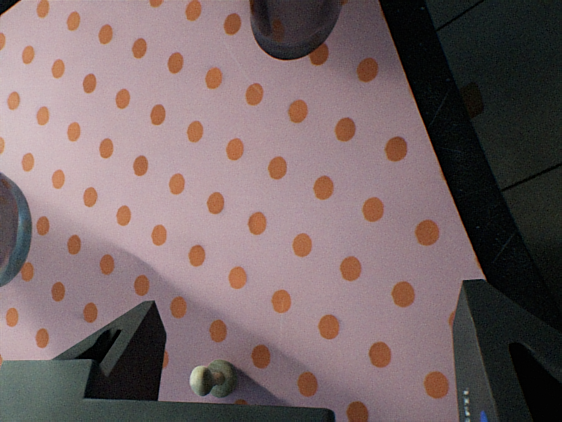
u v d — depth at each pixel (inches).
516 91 42.10
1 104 16.35
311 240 12.64
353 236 12.31
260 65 13.44
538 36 42.10
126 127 14.71
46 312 15.20
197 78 14.04
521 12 42.58
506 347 4.30
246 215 13.26
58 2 15.86
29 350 15.31
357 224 12.30
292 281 12.73
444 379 11.43
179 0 14.41
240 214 13.32
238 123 13.53
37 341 15.23
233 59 13.72
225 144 13.61
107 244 14.64
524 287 11.14
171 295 13.83
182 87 14.18
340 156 12.56
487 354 4.31
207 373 9.07
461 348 4.89
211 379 9.08
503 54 42.61
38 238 15.49
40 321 15.25
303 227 12.74
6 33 16.48
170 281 13.87
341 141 12.58
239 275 13.21
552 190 40.83
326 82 12.81
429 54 12.10
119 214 14.58
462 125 11.75
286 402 12.56
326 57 12.86
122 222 14.53
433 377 11.51
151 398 5.95
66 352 5.47
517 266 11.20
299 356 12.54
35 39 16.07
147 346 5.87
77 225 15.04
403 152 12.07
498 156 42.03
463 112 11.76
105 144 14.91
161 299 13.92
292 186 12.91
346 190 12.45
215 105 13.80
